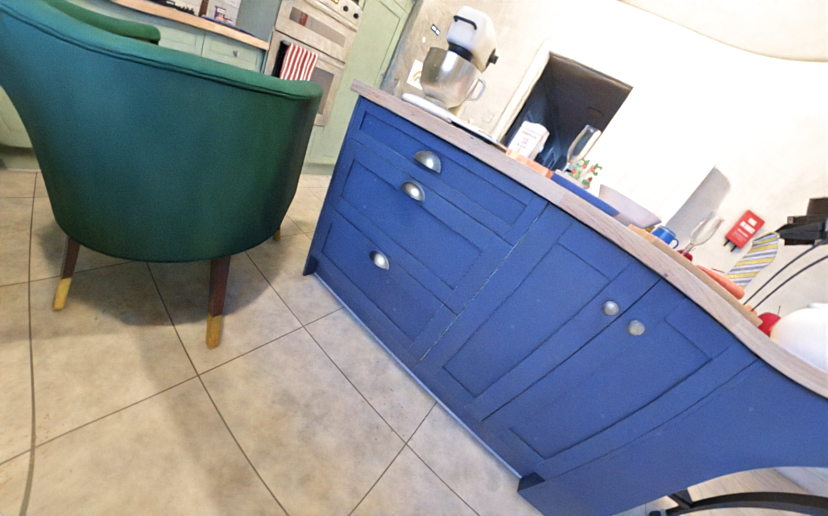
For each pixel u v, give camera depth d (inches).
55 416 16.39
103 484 15.06
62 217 18.25
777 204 54.74
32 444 14.73
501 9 88.42
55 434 15.62
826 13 40.84
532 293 25.76
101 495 14.55
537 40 84.85
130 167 17.09
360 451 28.80
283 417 28.20
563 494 27.38
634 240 18.85
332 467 26.13
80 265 28.50
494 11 90.02
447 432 35.52
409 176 30.82
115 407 20.10
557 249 23.56
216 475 20.67
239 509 19.29
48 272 24.90
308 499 22.63
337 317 44.51
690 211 70.65
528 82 89.98
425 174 29.54
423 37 79.79
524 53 88.54
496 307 28.02
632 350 21.26
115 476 15.91
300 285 46.65
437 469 30.54
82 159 15.30
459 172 27.49
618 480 23.17
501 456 34.66
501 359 29.28
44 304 22.18
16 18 10.52
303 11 52.42
